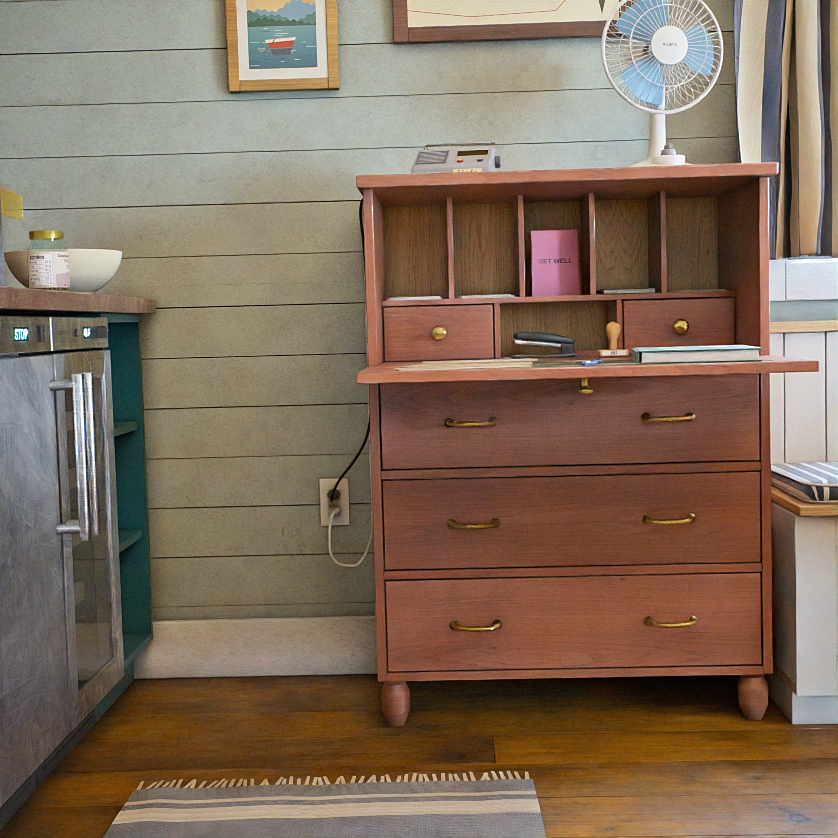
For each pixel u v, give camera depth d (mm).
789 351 3010
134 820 2212
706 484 2641
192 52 3037
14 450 2118
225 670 3122
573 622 2668
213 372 3090
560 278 2887
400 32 3000
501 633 2673
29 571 2177
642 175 2568
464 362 2699
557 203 3007
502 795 2275
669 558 2653
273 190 3056
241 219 3062
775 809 2202
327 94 3037
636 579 2658
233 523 3117
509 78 3024
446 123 3035
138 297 3081
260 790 2335
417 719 2750
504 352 3035
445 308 2845
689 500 2644
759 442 2644
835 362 3010
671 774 2381
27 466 2180
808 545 2587
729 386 2625
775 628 2769
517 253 2888
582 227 2971
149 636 3079
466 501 2654
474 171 2687
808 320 3050
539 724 2694
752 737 2578
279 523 3114
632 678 3019
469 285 3026
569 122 3029
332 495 3003
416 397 2641
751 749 2507
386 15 3020
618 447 2639
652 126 2776
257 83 3016
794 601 2607
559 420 2638
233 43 3010
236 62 3014
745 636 2662
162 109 3048
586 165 3035
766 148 2928
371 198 2613
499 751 2532
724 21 3004
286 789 2335
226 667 3122
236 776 2433
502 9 2995
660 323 2837
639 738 2588
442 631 2675
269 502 3111
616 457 2641
